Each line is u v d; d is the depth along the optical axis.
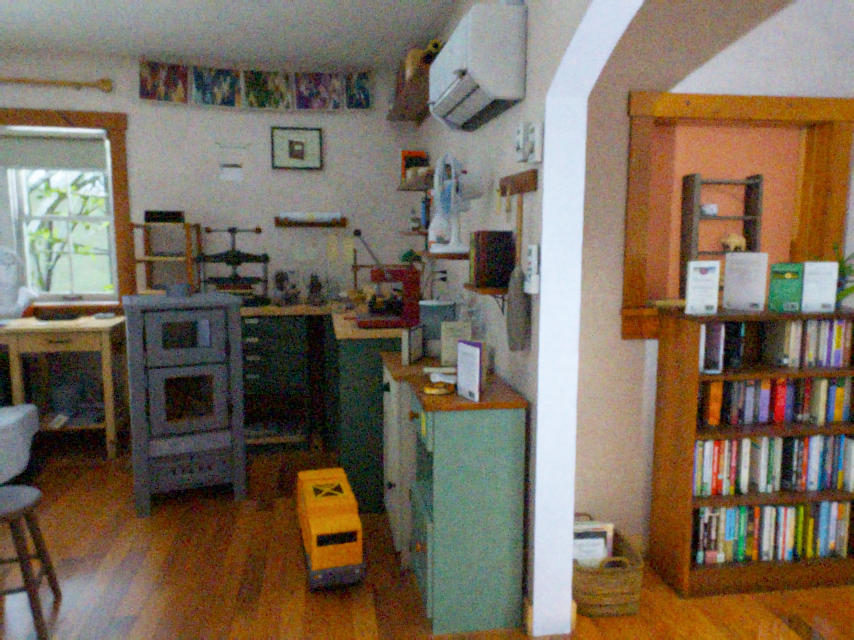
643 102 2.553
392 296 3.675
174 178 4.388
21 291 3.709
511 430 2.228
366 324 3.141
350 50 4.102
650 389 2.737
